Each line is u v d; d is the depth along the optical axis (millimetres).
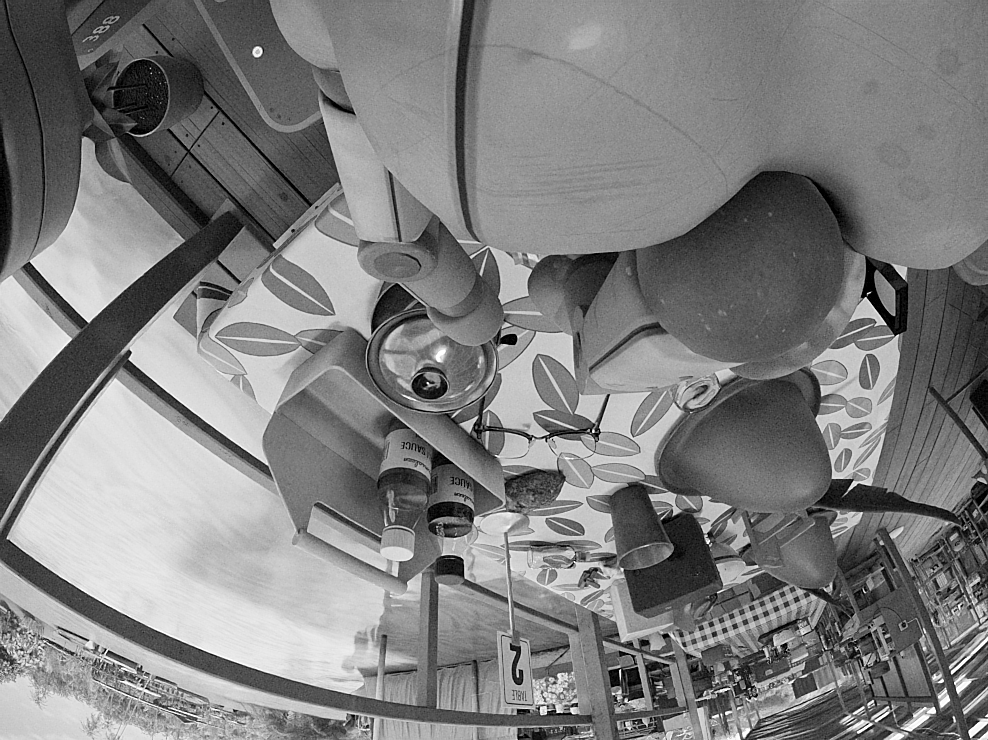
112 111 471
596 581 745
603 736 1244
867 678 3976
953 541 4060
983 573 3378
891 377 435
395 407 346
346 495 364
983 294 1183
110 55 436
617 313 53
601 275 102
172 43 643
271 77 572
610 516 578
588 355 79
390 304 326
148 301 631
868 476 614
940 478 2495
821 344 307
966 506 3609
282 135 847
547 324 360
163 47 646
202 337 370
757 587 2002
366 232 91
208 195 914
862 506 336
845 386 437
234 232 930
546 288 130
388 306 326
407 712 756
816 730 6757
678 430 453
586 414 434
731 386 415
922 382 1555
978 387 1658
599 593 795
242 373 377
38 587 312
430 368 283
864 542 3094
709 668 5144
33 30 53
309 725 17929
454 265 116
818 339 310
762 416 392
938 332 1333
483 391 322
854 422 490
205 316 390
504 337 343
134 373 631
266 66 558
